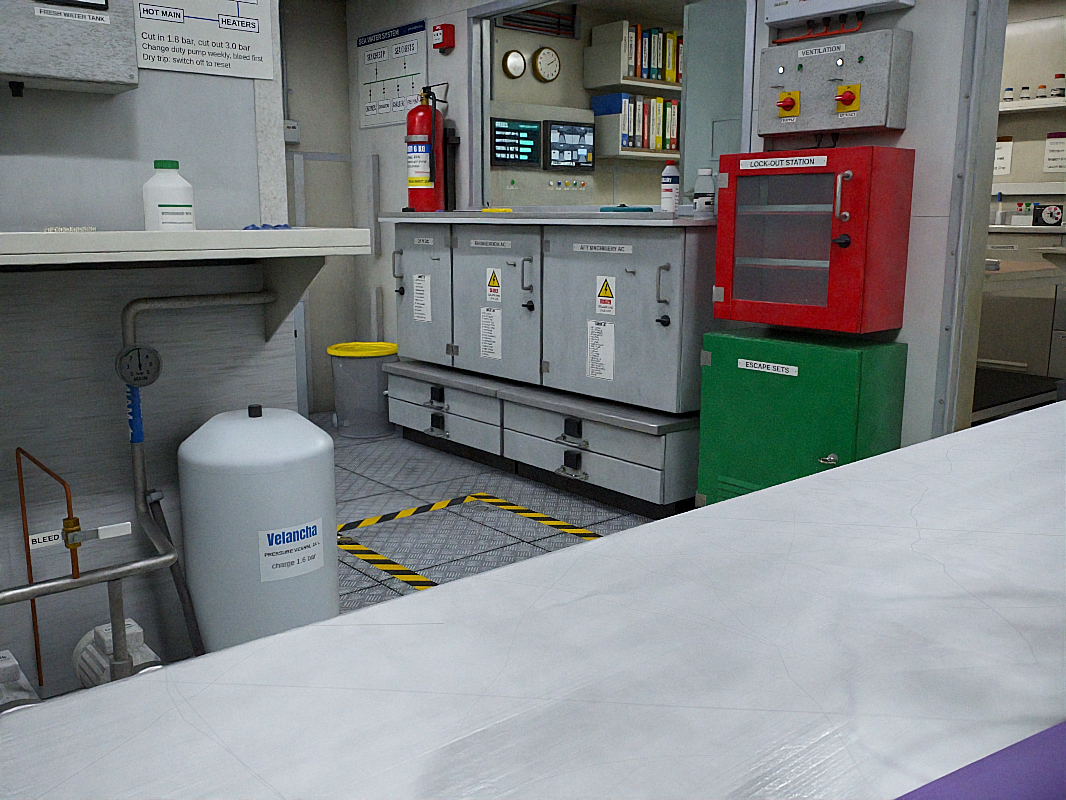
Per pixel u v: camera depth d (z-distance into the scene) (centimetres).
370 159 436.9
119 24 154.7
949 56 236.3
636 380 301.0
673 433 291.3
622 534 17.0
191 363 179.9
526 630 13.1
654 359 294.1
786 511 18.3
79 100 164.6
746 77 281.9
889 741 10.3
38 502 166.1
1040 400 399.7
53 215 164.6
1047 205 463.9
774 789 9.5
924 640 12.8
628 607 13.9
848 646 12.6
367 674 11.8
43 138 161.9
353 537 287.3
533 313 335.5
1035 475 20.9
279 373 191.8
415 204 388.6
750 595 14.3
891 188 240.8
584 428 314.1
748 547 16.4
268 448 161.4
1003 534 17.0
